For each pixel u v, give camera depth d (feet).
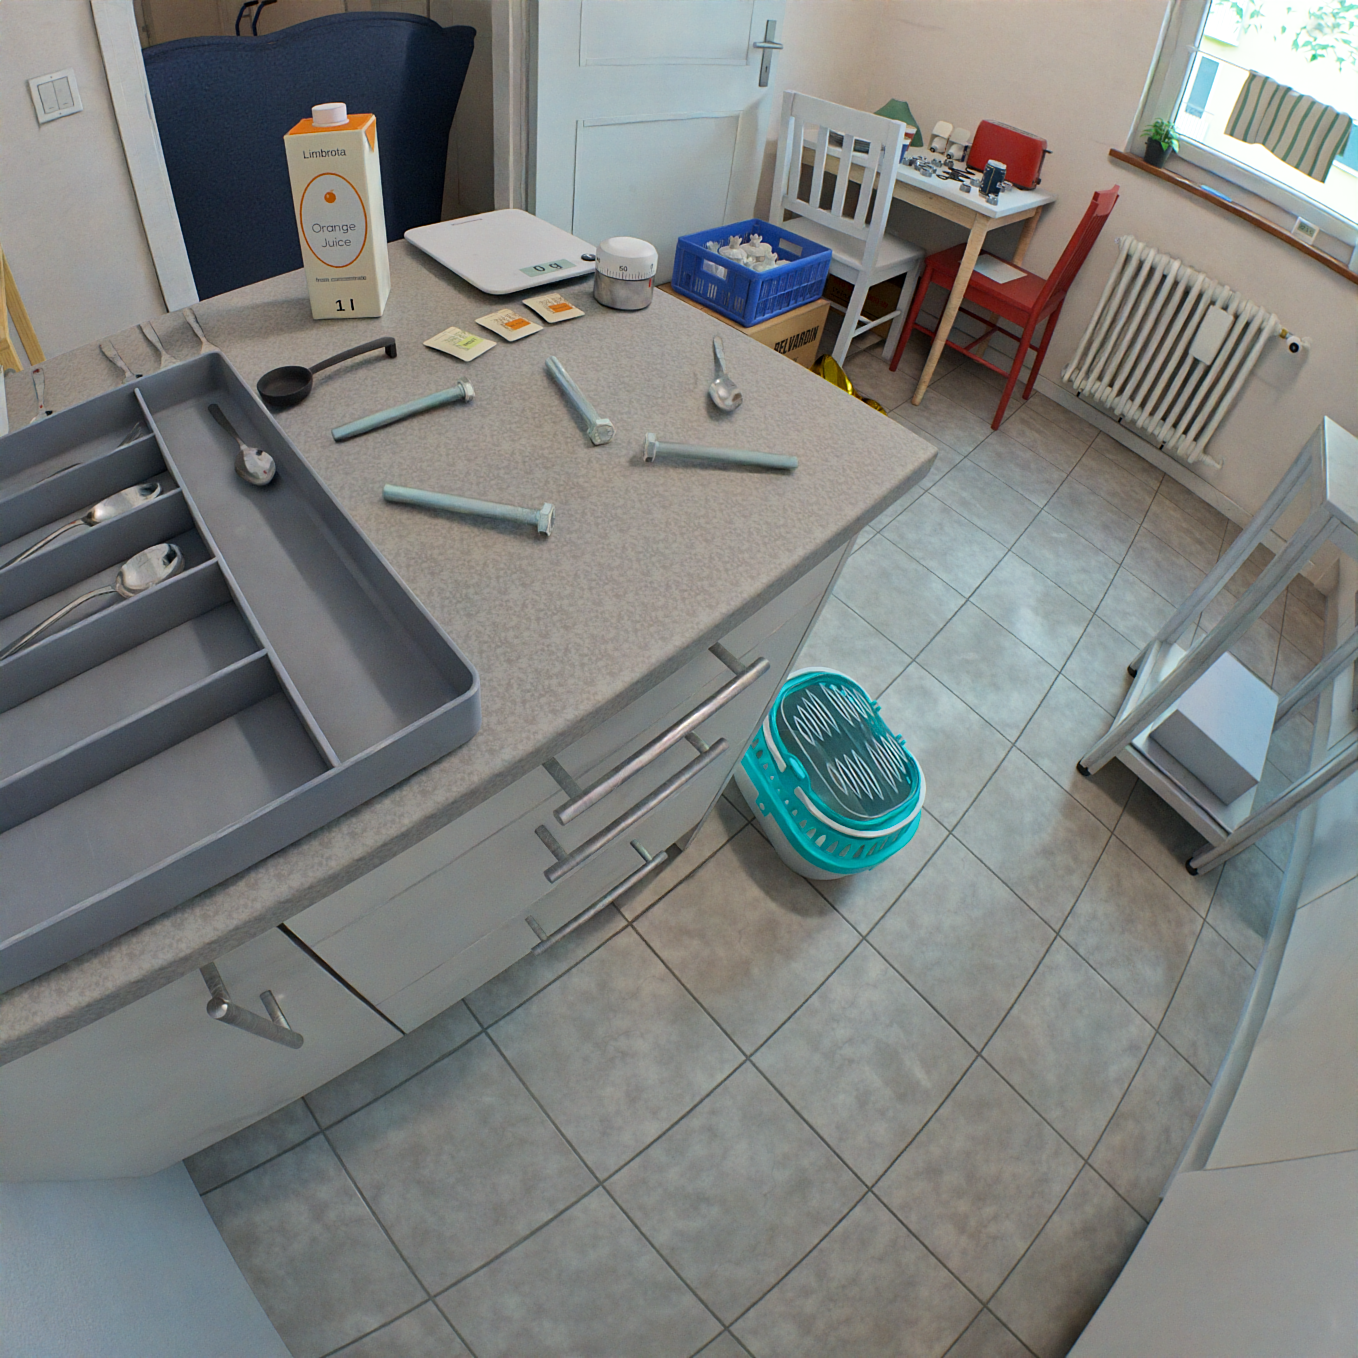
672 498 1.555
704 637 1.309
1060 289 6.216
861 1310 1.916
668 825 2.916
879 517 5.784
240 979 1.285
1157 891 3.178
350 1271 2.224
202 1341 1.532
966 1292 1.857
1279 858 3.089
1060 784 3.844
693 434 1.728
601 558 1.426
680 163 6.108
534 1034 3.091
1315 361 4.326
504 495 1.568
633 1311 2.071
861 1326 1.857
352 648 1.256
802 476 1.610
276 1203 2.441
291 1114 2.770
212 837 0.861
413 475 1.623
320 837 1.011
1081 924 3.147
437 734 1.041
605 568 1.407
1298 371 4.531
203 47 4.782
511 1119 2.782
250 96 5.435
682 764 2.306
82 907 0.777
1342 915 1.998
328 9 9.759
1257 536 3.207
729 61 5.559
